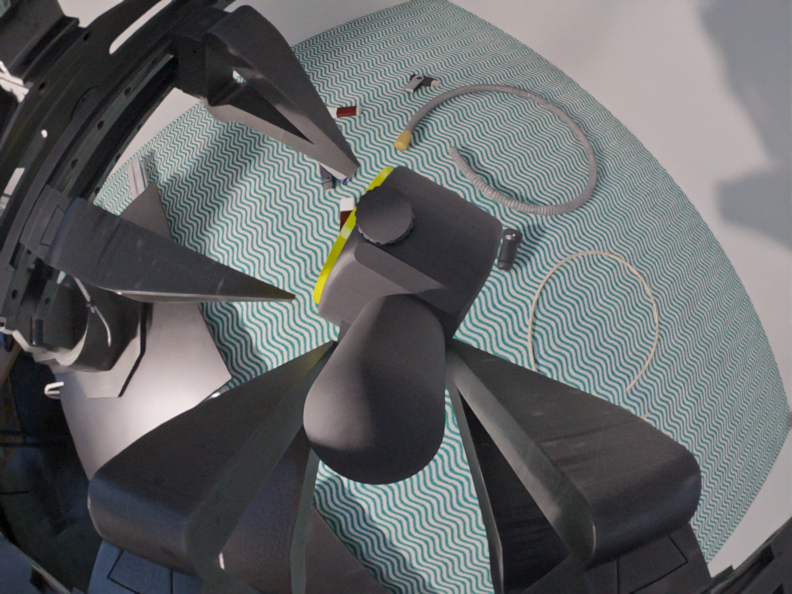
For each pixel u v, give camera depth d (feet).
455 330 0.279
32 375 4.295
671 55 0.974
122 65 0.220
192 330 1.284
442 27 1.887
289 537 0.188
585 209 1.465
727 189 1.150
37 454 3.811
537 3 1.440
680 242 1.399
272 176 1.592
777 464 0.935
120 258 0.221
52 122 0.188
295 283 1.438
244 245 1.500
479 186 1.474
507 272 1.403
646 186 1.491
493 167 1.540
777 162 0.731
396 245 0.268
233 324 1.405
